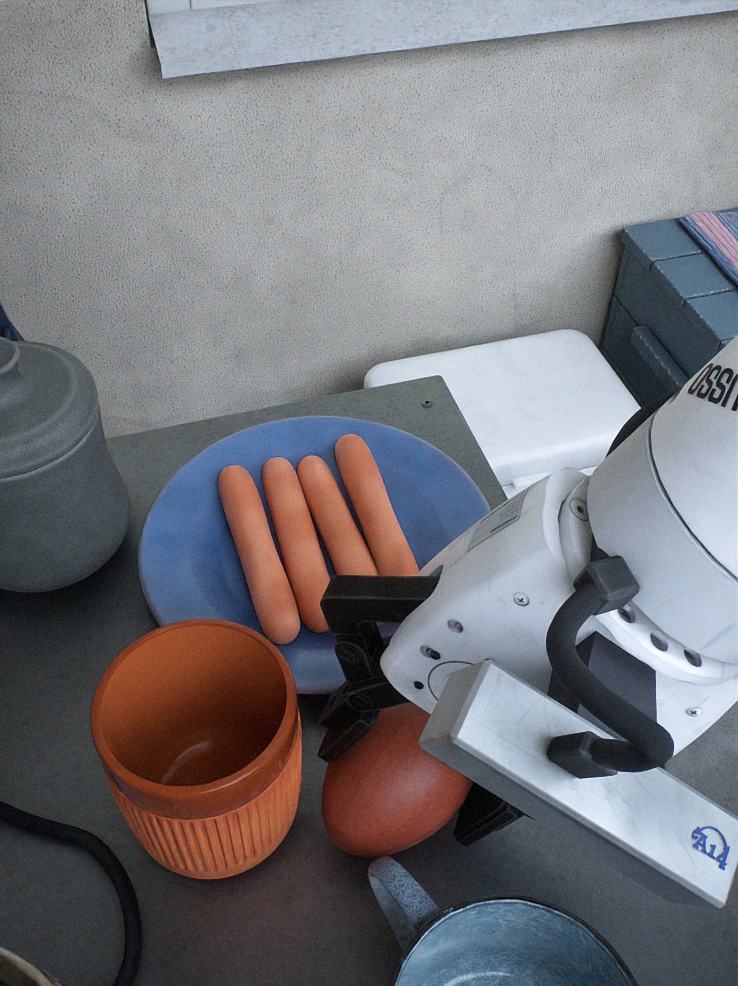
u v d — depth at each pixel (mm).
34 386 467
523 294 1575
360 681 375
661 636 286
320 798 444
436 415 621
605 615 281
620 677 289
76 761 456
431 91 1283
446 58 1257
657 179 1491
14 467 446
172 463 590
